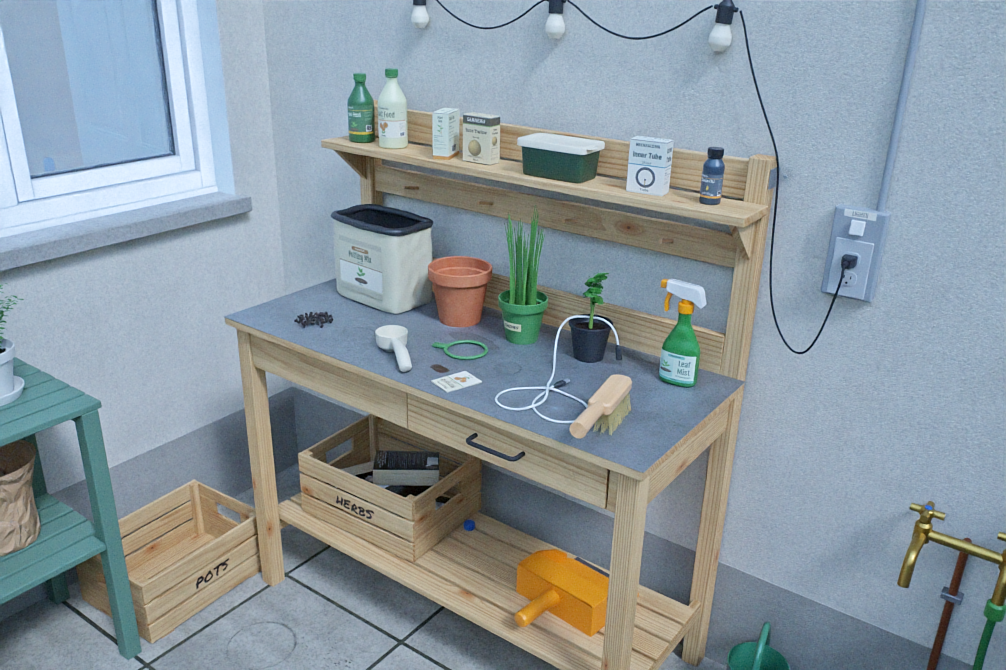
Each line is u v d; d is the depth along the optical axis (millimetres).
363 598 2440
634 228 1959
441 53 2175
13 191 2150
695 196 1799
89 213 2323
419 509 2193
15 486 1958
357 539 2323
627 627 1725
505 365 1941
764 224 1781
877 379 1778
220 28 2408
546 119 2053
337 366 1962
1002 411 1655
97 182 2340
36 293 2177
